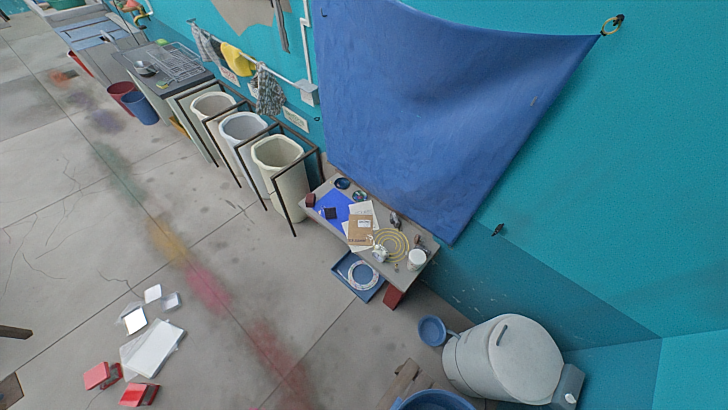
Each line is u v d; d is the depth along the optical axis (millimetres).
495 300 1453
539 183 855
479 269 1372
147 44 2343
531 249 1052
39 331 1670
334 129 1375
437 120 956
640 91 569
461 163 952
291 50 1277
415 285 1945
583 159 726
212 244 2066
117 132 2754
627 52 546
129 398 1399
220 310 1788
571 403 991
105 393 1505
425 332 1759
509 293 1329
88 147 2612
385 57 907
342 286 1918
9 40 3755
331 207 1443
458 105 863
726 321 741
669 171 620
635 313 919
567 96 661
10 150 2546
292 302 1838
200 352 1641
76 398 1486
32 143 2612
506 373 1057
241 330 1722
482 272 1371
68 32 2667
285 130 1889
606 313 1002
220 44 1681
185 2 1689
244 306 1809
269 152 1865
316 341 1704
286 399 1524
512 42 609
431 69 800
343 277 1940
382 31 825
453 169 995
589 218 817
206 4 1534
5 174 2376
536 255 1054
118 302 1790
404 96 980
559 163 775
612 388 952
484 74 727
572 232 886
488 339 1155
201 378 1564
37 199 2237
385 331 1755
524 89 689
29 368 1557
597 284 948
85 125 2795
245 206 2285
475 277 1443
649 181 658
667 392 782
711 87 502
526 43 601
